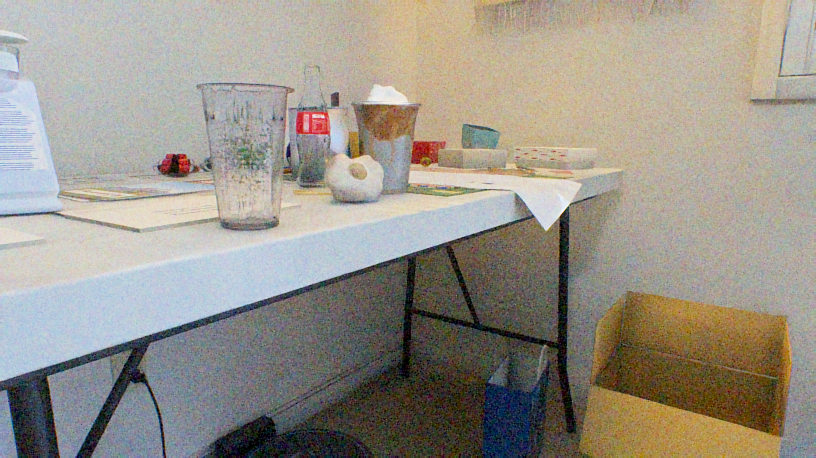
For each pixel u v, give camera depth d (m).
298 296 1.430
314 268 0.430
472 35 1.633
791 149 1.214
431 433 1.451
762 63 1.195
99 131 0.950
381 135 0.677
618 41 1.394
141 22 0.989
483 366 1.774
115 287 0.295
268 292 0.391
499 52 1.591
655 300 1.365
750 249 1.288
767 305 1.284
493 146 1.471
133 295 0.304
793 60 1.158
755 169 1.259
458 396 1.662
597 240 1.502
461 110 1.693
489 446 1.244
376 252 0.498
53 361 0.272
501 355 1.738
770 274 1.272
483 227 0.689
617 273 1.482
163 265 0.318
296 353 1.450
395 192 0.702
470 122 1.681
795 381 1.273
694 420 1.057
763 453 0.985
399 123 0.677
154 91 1.026
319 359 1.533
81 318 0.281
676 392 1.353
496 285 1.711
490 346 1.757
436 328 1.875
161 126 1.047
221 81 1.149
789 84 1.169
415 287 1.903
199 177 0.895
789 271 1.249
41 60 0.861
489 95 1.630
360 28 1.508
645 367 1.389
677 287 1.397
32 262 0.308
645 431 1.096
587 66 1.449
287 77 1.304
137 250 0.345
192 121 1.103
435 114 1.751
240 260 0.366
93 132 0.942
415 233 0.552
